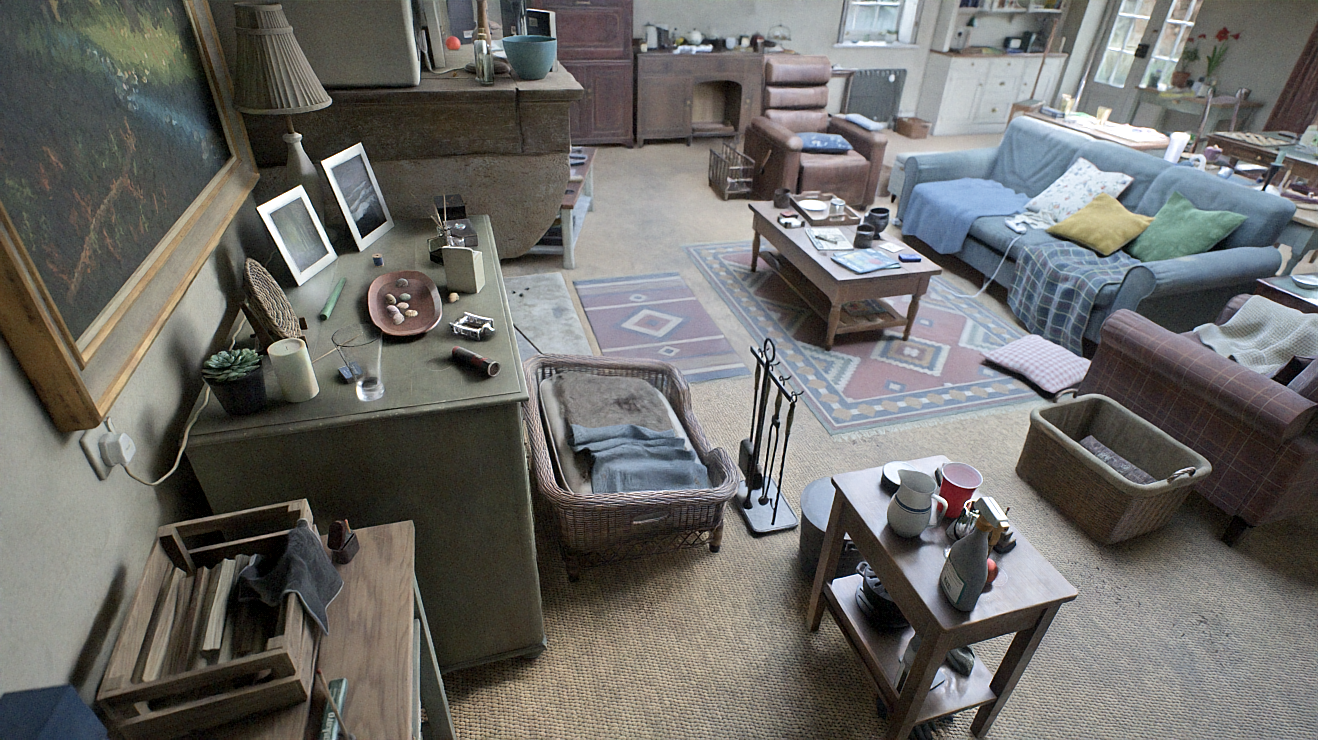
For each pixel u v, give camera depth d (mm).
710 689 1933
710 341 3592
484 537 1644
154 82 1481
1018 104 6403
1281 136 5088
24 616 902
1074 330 3525
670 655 2019
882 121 7752
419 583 1663
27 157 1007
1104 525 2437
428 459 1472
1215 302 3396
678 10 6636
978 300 4152
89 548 1062
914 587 1494
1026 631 1600
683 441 2341
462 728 1811
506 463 1540
